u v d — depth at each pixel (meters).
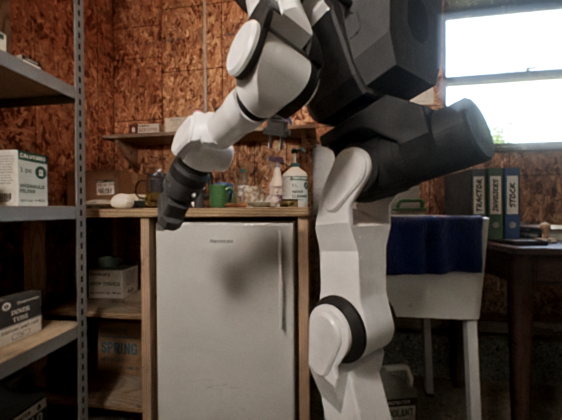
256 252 1.057
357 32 0.543
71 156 1.593
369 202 0.717
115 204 1.142
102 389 1.234
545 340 1.445
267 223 1.053
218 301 1.080
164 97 1.876
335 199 0.602
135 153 1.885
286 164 1.757
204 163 0.621
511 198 1.210
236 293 1.070
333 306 0.621
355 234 0.599
